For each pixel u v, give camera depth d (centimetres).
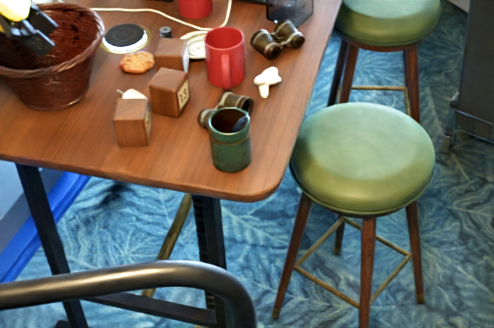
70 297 83.1
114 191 269.6
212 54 158.6
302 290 237.0
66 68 149.2
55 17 166.0
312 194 181.2
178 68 162.4
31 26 133.4
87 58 153.1
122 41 174.9
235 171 145.6
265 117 156.6
